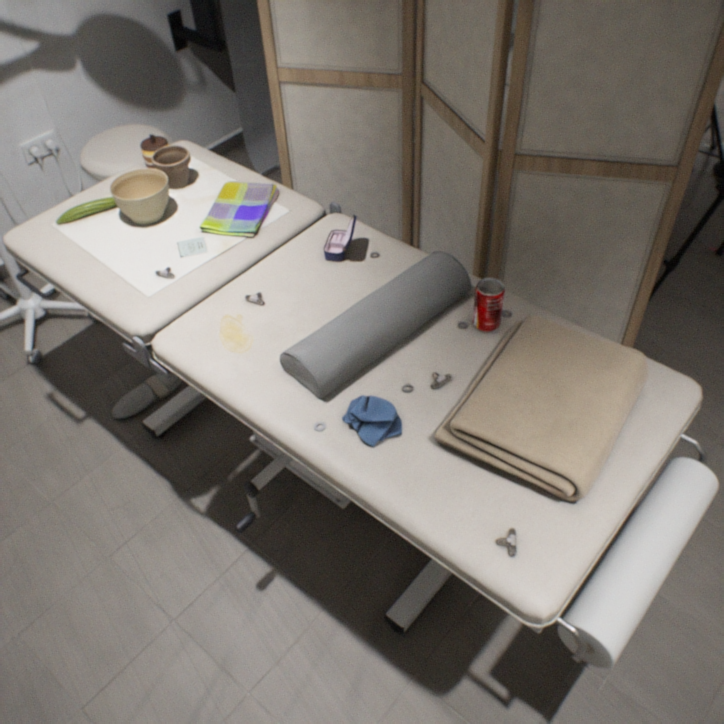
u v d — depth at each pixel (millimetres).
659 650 1856
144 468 2317
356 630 1925
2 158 2784
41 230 2050
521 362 1498
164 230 2023
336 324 1614
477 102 1770
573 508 1358
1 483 2297
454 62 1821
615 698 1779
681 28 1467
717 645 1859
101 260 1939
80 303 1886
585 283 1981
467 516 1356
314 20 2006
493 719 1757
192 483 2269
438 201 2183
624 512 1369
